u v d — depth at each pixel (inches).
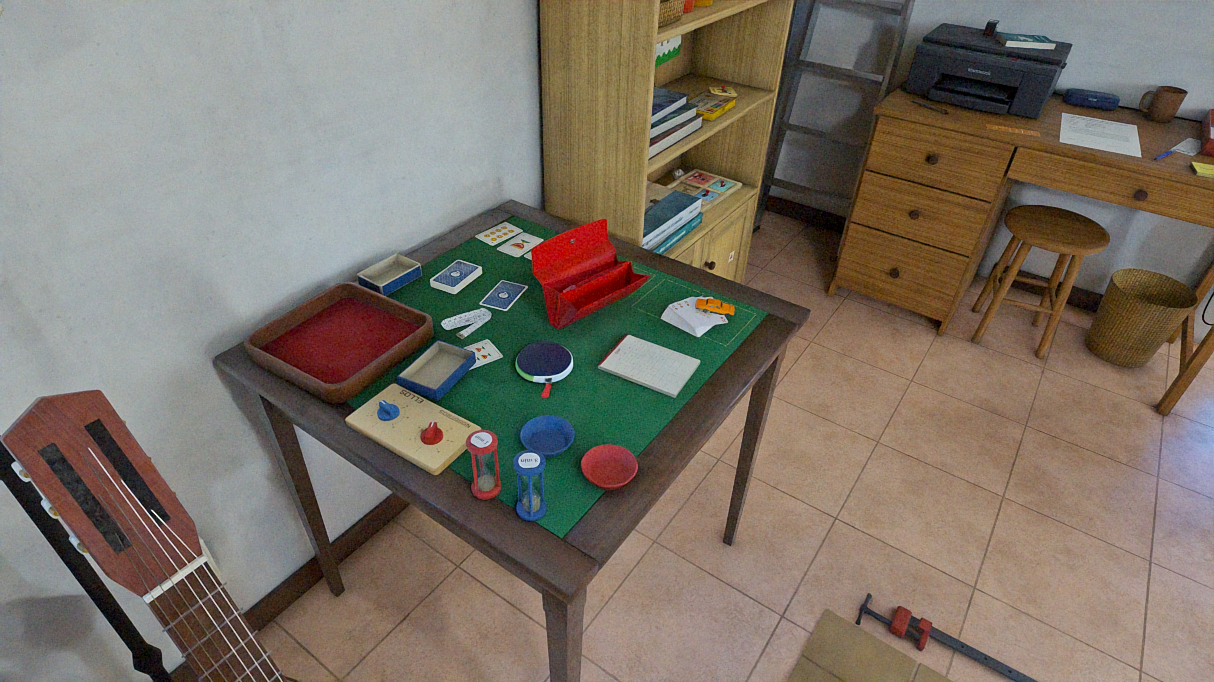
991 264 111.45
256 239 47.77
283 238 49.47
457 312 52.13
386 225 56.91
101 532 22.28
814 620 64.21
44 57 34.49
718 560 69.08
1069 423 86.10
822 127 116.53
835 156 117.67
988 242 108.24
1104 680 60.38
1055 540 72.03
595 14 57.84
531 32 62.37
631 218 66.41
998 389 90.89
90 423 22.21
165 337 45.05
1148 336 91.20
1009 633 63.66
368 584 65.96
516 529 36.68
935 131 86.28
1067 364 95.45
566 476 39.67
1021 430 84.89
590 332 50.58
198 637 24.62
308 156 48.65
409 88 53.61
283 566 61.97
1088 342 98.12
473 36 56.95
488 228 62.51
